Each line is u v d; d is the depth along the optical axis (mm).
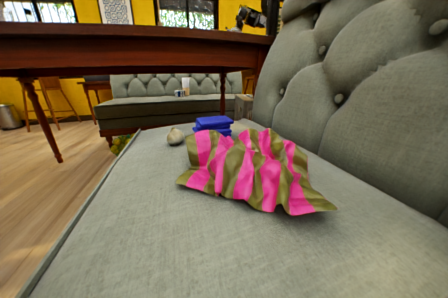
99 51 522
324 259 133
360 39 283
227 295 113
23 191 853
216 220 177
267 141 308
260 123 635
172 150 353
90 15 2098
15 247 547
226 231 164
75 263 137
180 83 1904
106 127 1359
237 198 192
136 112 1372
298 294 110
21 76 906
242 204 198
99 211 194
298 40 461
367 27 275
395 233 159
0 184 909
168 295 115
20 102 2221
